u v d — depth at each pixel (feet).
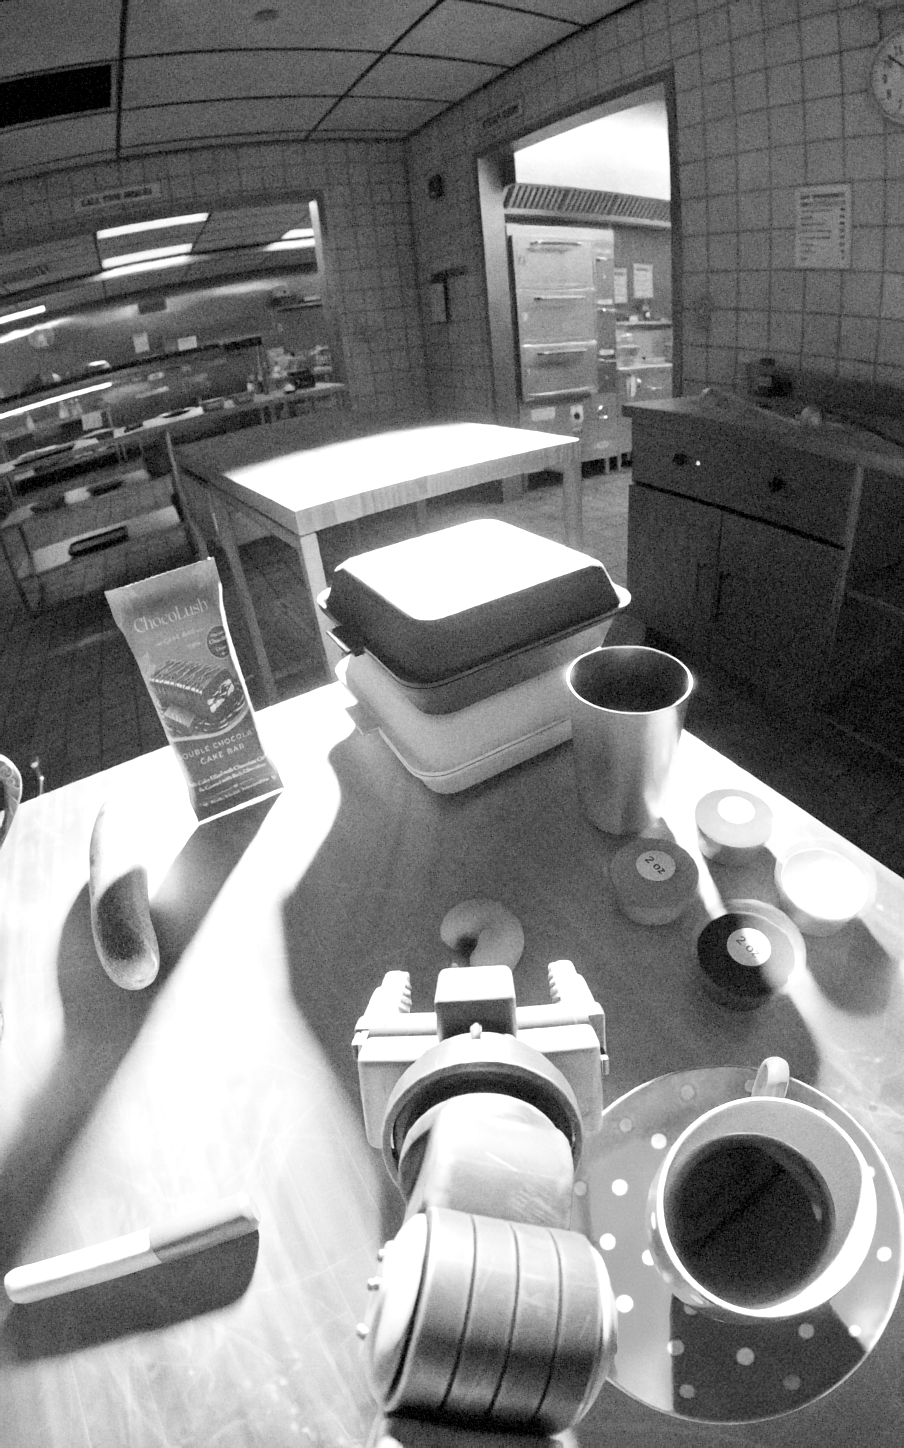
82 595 11.344
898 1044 0.842
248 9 4.908
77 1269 0.566
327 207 11.283
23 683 8.278
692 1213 0.587
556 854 1.330
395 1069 0.553
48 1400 0.421
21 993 1.034
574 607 1.435
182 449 4.677
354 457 3.263
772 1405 0.409
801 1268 0.500
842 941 1.042
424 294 13.091
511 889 1.258
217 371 29.634
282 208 17.783
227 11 4.835
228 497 3.415
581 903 1.210
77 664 8.633
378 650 1.384
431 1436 0.192
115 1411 0.432
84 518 17.830
